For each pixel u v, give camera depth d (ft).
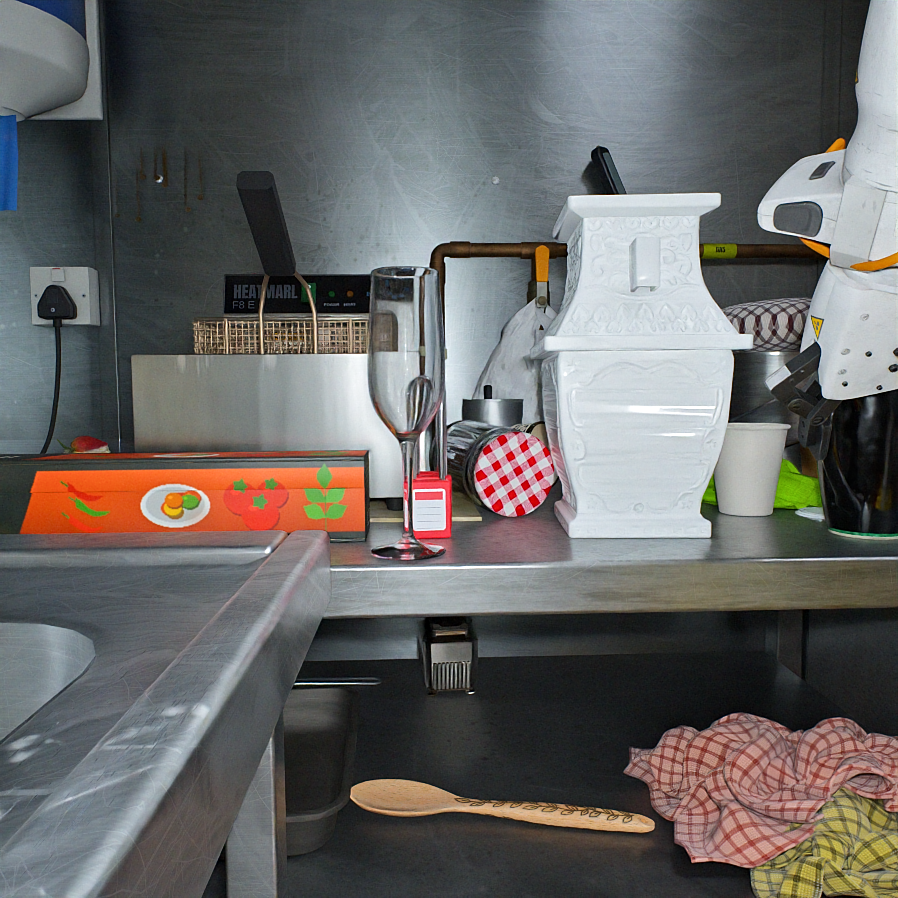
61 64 3.154
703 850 2.077
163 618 1.069
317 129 3.716
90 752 0.602
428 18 3.699
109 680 0.850
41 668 1.091
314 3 3.673
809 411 1.779
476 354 3.829
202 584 1.259
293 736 2.847
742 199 3.829
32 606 1.149
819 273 3.865
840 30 3.781
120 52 3.649
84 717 0.742
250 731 0.825
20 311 3.718
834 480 1.924
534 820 2.246
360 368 2.342
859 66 1.294
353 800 2.325
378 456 2.364
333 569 1.723
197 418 2.332
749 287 3.863
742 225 3.839
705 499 2.667
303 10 3.673
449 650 3.179
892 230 1.365
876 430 1.916
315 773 2.568
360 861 2.089
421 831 2.230
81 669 1.045
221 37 3.665
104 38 3.641
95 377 3.756
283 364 2.331
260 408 2.338
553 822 2.233
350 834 2.217
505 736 2.842
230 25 3.663
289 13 3.671
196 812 0.625
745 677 3.409
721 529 2.137
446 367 3.826
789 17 3.774
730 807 2.103
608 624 3.960
